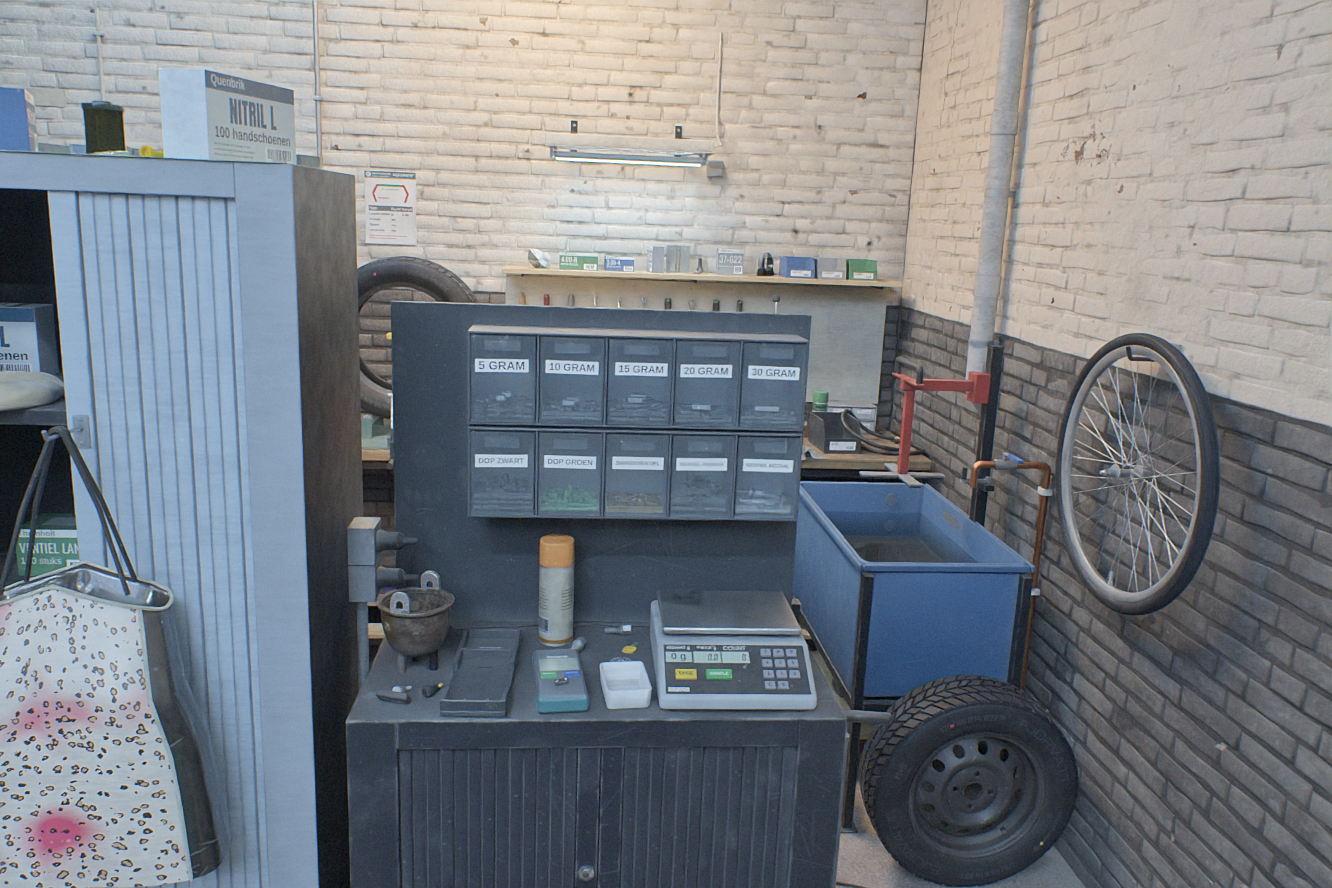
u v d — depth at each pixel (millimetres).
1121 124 2764
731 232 4460
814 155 4421
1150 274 2611
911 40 4357
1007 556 3126
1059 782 2785
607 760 1663
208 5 4081
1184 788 2425
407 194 4300
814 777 1695
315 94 4123
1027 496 3287
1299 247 2076
